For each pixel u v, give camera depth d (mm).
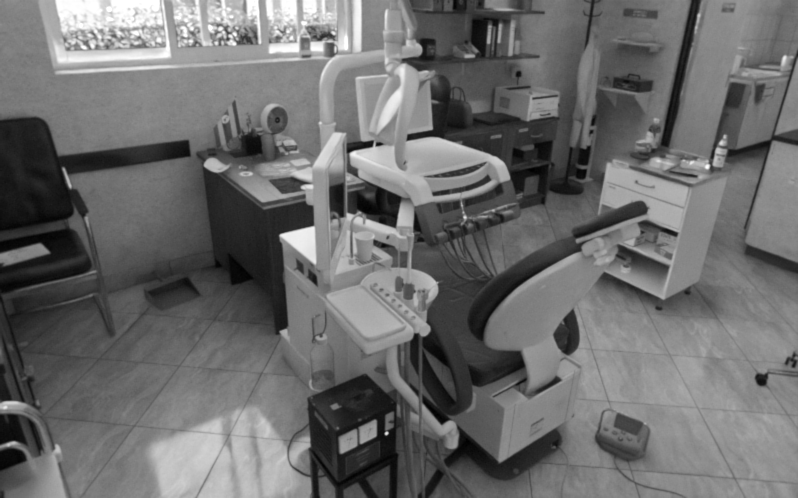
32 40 2636
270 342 2883
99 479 2060
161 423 2331
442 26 4057
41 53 2675
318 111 3694
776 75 6370
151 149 3122
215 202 3265
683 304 3401
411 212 2087
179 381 2576
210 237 3543
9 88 2647
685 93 4785
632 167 3208
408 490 2080
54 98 2771
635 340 3033
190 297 3239
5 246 2675
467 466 2196
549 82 4973
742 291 3579
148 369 2643
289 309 2265
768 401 2615
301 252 2024
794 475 2213
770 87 6238
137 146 3073
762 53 7297
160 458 2163
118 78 2913
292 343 2330
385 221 3714
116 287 3278
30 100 2714
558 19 4761
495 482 2130
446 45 4140
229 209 3083
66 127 2847
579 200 4981
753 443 2364
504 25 4223
